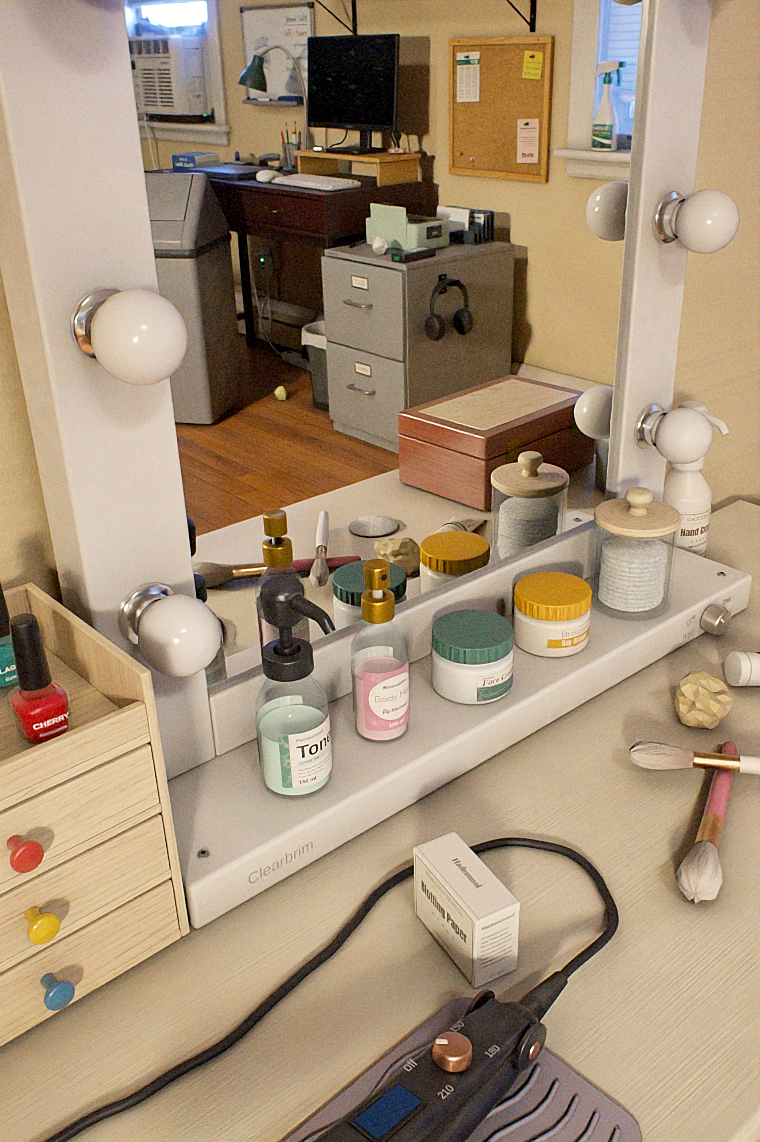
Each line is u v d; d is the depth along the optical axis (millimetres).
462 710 783
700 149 1008
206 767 729
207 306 623
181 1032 576
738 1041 562
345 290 686
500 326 792
